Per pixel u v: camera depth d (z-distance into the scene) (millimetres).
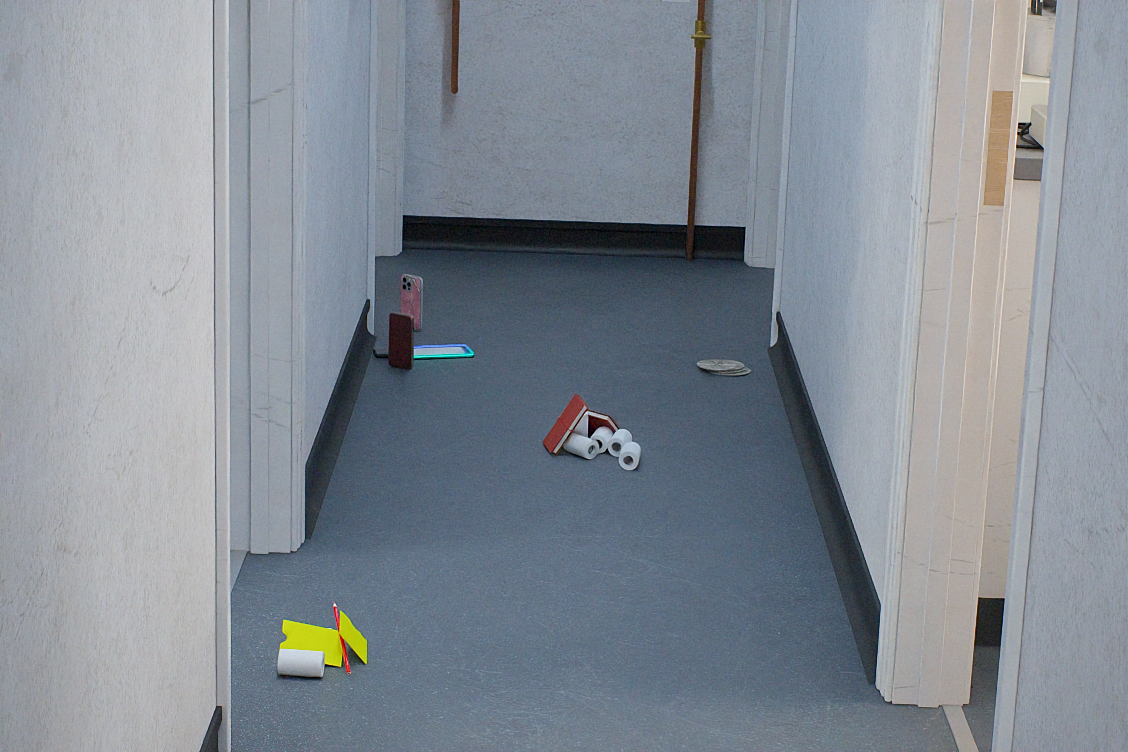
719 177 7431
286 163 4513
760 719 3998
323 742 3849
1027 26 4472
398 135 7268
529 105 7376
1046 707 2826
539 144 7407
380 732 3895
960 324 3895
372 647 4250
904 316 3965
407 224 7473
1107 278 2587
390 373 6037
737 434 5617
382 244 7350
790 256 6157
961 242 3859
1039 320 2876
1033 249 4144
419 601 4480
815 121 5656
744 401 5896
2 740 2263
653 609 4481
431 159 7422
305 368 4691
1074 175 2772
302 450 4721
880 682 4120
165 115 3066
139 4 2853
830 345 5188
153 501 3075
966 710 4065
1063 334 2802
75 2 2483
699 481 5255
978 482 3977
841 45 5173
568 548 4797
